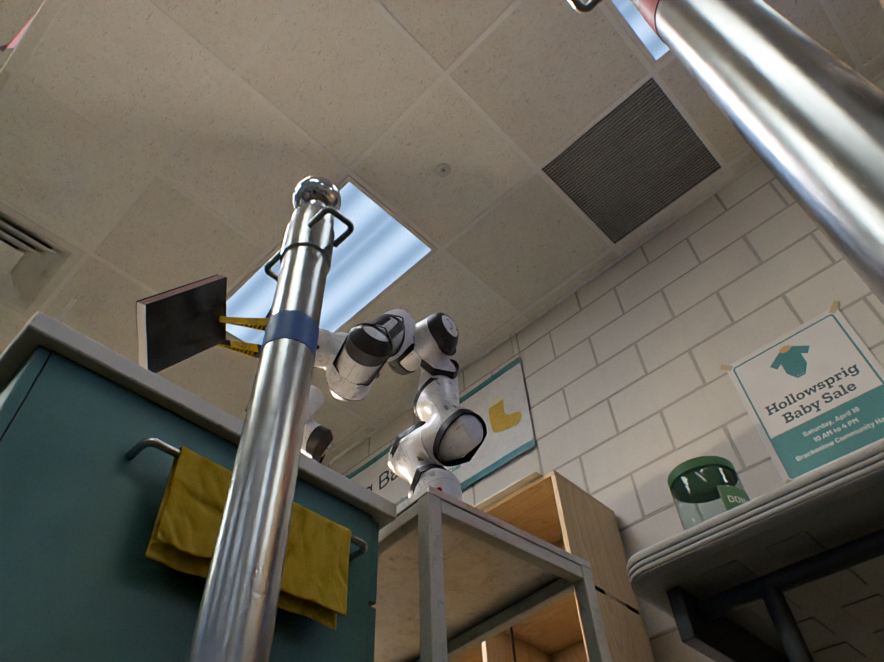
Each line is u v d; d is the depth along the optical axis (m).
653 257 3.275
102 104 2.843
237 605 0.431
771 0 2.650
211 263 3.387
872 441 2.113
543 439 3.156
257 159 3.023
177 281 3.455
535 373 3.450
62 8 2.598
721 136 3.016
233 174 3.068
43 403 0.852
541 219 3.271
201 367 3.859
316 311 0.671
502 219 3.265
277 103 2.857
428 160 3.049
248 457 0.519
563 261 3.440
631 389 2.928
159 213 3.191
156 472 0.914
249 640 0.420
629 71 2.812
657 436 2.700
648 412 2.795
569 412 3.128
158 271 3.411
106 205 3.156
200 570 0.838
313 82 2.803
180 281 3.456
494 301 3.601
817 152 0.272
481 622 1.498
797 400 2.357
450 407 1.624
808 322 2.488
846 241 0.253
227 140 2.960
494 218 3.260
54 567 0.756
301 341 0.623
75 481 0.826
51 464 0.817
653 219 3.287
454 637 1.542
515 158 3.055
